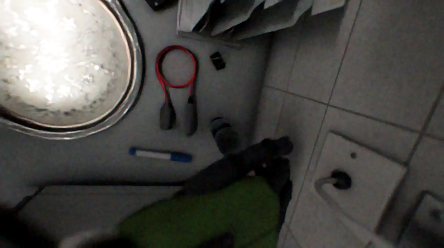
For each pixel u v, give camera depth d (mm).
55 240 79
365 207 179
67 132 365
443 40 143
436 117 143
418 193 149
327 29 256
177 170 450
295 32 326
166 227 93
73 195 363
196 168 459
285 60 348
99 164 406
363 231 134
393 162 161
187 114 396
